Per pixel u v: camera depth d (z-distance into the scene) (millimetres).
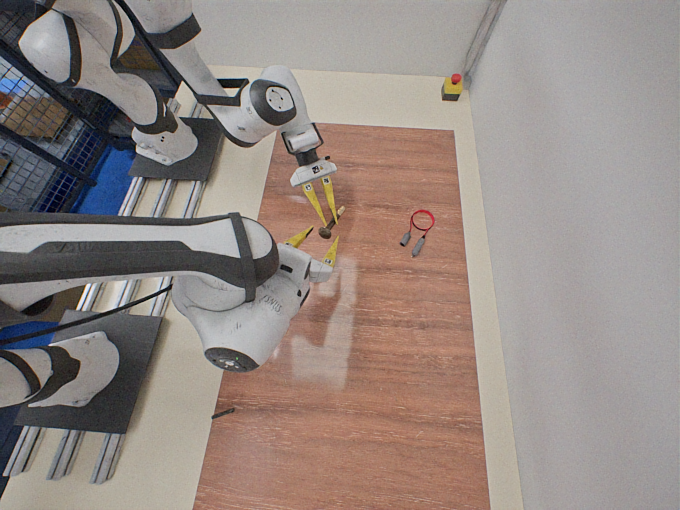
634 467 360
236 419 625
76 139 1715
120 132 1799
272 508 565
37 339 1444
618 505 377
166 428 619
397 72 1052
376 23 893
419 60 1000
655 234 354
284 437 612
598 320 426
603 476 401
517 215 659
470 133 948
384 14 867
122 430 587
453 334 696
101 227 202
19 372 456
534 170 607
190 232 242
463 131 951
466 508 566
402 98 1011
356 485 580
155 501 570
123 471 589
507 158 722
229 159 904
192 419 626
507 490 578
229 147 923
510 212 690
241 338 293
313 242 791
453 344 687
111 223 207
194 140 871
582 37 497
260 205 837
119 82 614
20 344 1434
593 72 468
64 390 539
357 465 593
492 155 805
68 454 579
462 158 907
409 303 725
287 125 553
